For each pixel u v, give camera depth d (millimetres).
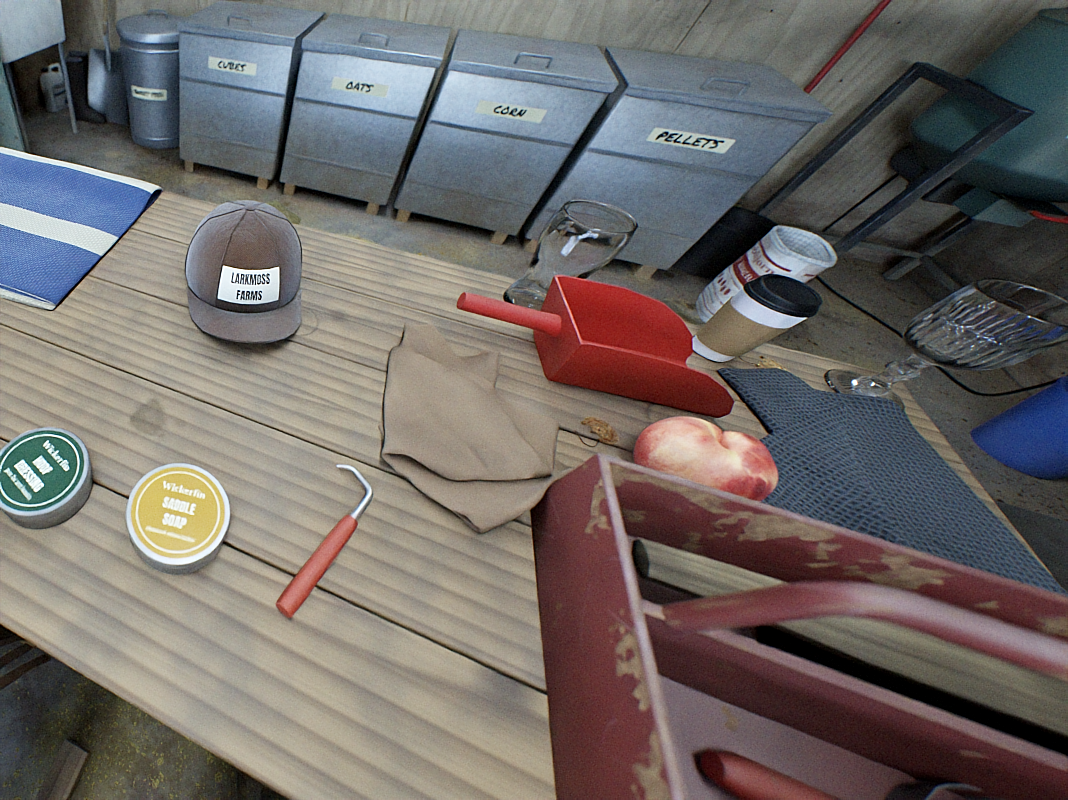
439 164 2140
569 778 302
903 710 267
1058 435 1376
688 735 324
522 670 356
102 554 408
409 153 2787
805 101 1591
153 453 479
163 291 658
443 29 2185
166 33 2463
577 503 380
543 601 382
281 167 2643
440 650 364
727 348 563
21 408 514
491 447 475
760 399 530
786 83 1725
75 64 2948
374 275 694
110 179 820
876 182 2061
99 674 348
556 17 2128
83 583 392
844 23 1806
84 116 3183
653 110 1710
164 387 541
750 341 545
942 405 1644
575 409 530
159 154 2901
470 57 1873
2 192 822
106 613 377
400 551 416
